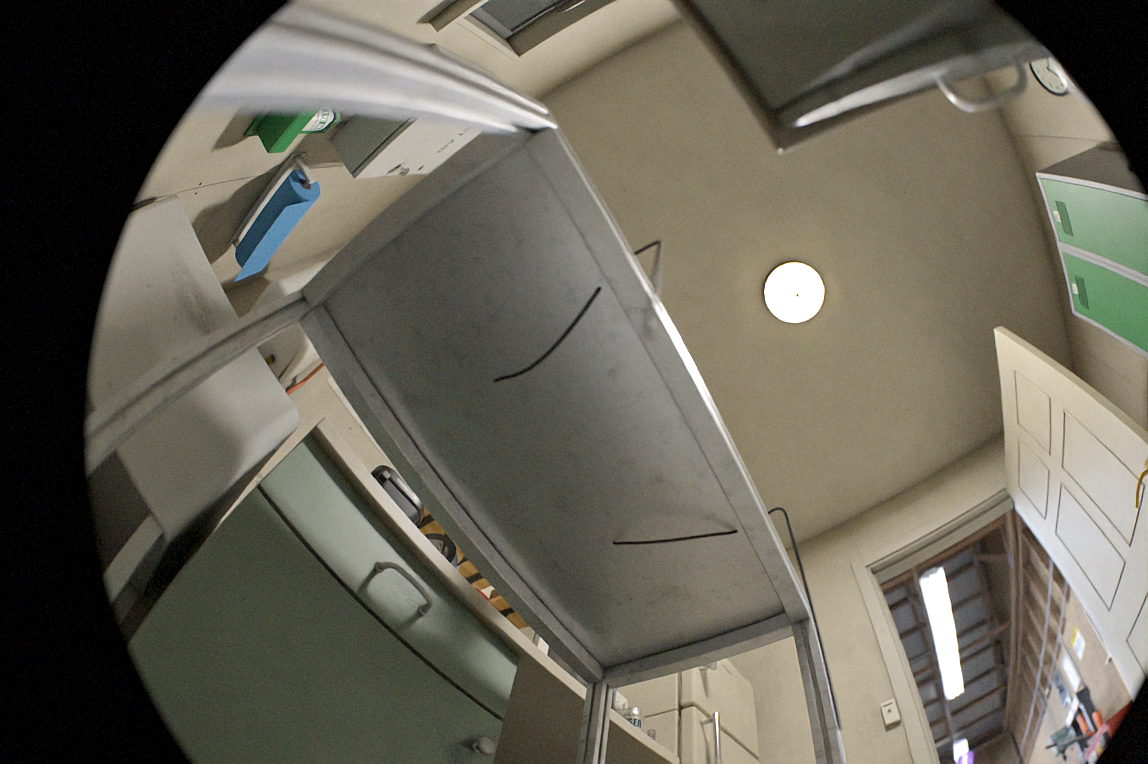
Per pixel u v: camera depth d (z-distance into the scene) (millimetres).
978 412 2319
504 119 412
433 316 666
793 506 2640
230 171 653
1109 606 1114
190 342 514
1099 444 1112
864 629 2038
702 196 1946
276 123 598
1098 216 945
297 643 531
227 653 416
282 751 408
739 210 1964
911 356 2210
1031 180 1665
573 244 615
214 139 510
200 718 324
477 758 702
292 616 547
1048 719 4034
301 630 549
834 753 600
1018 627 5340
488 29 983
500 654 908
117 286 375
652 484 777
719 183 1915
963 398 2289
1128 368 1518
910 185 1827
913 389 2289
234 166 651
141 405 307
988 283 1992
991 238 1882
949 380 2250
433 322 670
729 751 1441
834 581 2383
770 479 2567
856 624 2089
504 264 630
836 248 2007
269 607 517
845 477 2543
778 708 1959
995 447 2325
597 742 836
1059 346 2087
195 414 500
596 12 1126
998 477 2165
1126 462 959
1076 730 2472
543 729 1111
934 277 2017
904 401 2323
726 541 823
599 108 1778
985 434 2377
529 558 863
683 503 791
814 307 2094
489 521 829
